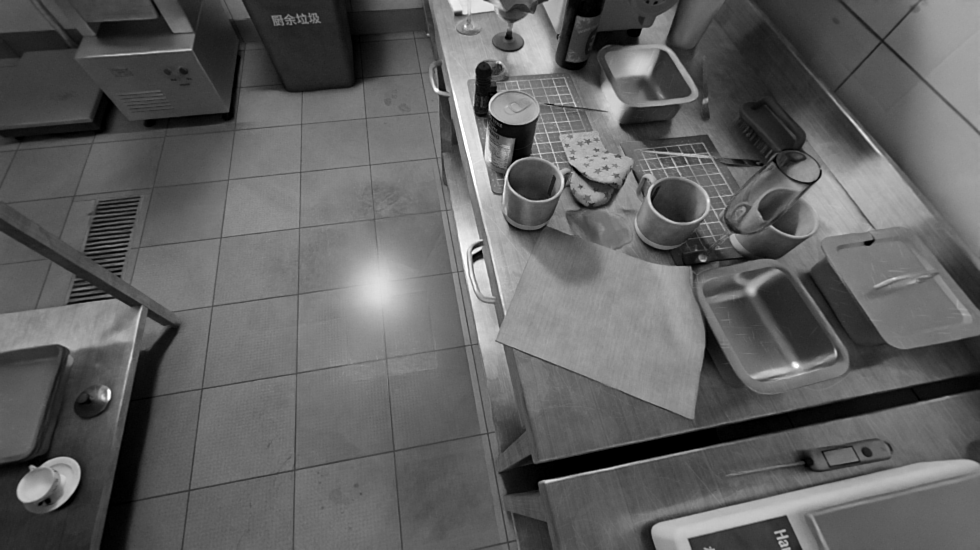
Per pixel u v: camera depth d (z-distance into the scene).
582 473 0.508
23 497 0.972
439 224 1.704
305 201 1.730
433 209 1.739
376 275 1.578
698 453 0.524
